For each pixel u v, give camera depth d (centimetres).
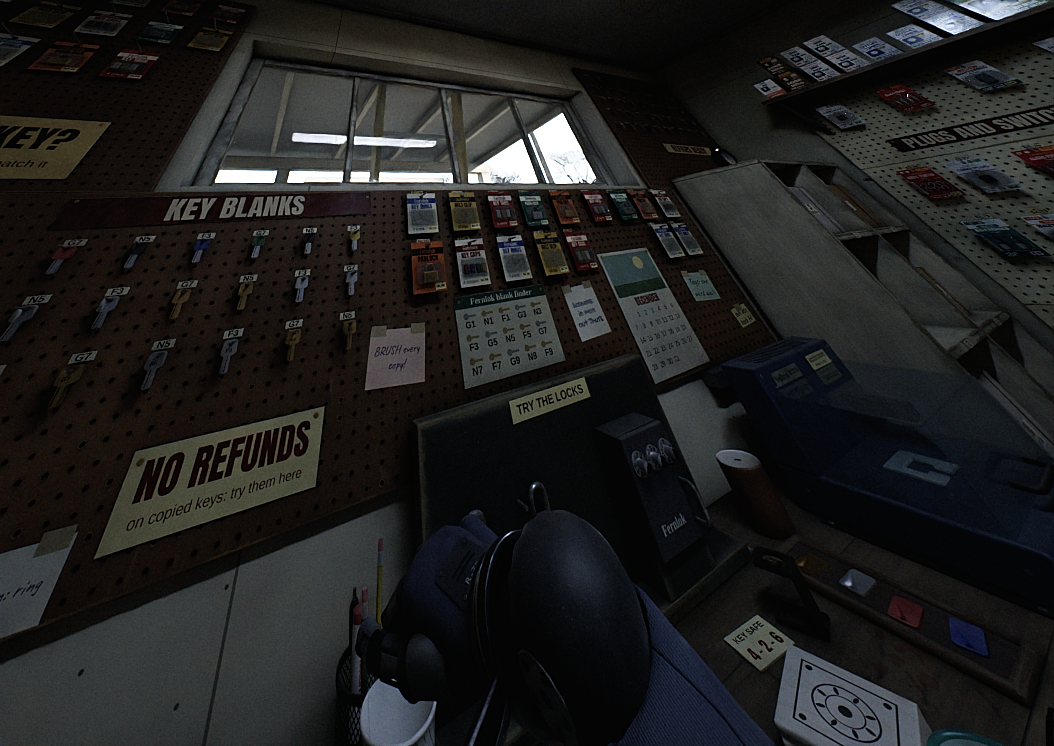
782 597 48.3
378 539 48.8
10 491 40.3
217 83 95.0
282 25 123.7
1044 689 36.6
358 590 45.1
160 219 65.3
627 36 193.4
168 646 38.1
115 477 43.6
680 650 15.9
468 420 57.3
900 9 125.4
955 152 119.5
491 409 59.5
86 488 42.5
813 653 41.7
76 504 41.2
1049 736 31.3
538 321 78.2
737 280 115.7
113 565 39.4
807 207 114.0
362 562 46.8
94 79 80.8
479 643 19.1
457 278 78.7
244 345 57.0
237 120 100.1
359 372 60.0
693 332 91.7
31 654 35.3
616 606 16.6
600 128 158.6
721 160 138.4
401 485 52.2
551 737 15.5
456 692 19.6
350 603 44.2
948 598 46.1
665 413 75.8
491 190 101.8
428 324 69.6
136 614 38.7
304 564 45.0
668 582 48.9
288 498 47.4
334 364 59.6
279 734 36.9
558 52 197.5
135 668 36.6
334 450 52.3
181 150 78.0
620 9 170.4
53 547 38.8
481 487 52.1
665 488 55.9
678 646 16.1
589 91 174.1
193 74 92.2
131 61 86.5
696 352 87.7
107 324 52.9
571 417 63.2
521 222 97.3
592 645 15.5
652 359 81.8
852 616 45.1
